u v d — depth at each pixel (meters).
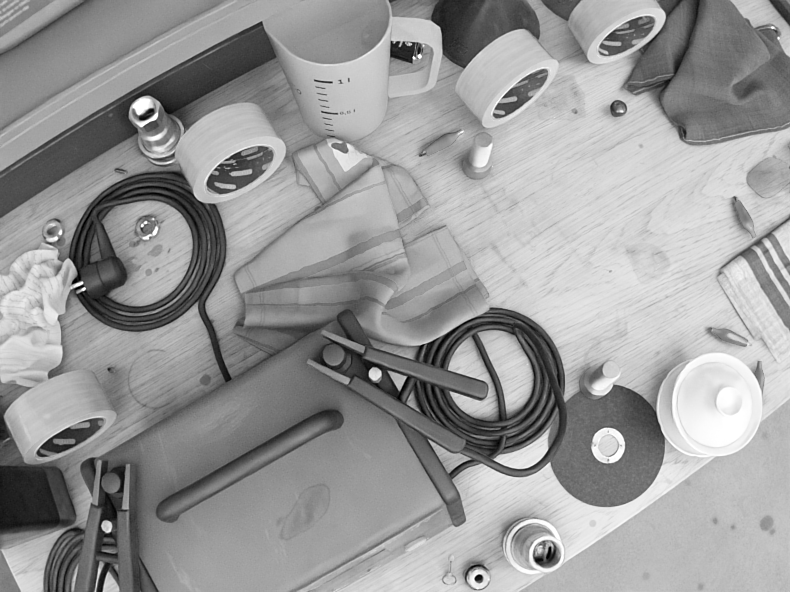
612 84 0.767
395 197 0.727
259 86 0.759
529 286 0.713
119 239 0.719
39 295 0.677
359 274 0.678
